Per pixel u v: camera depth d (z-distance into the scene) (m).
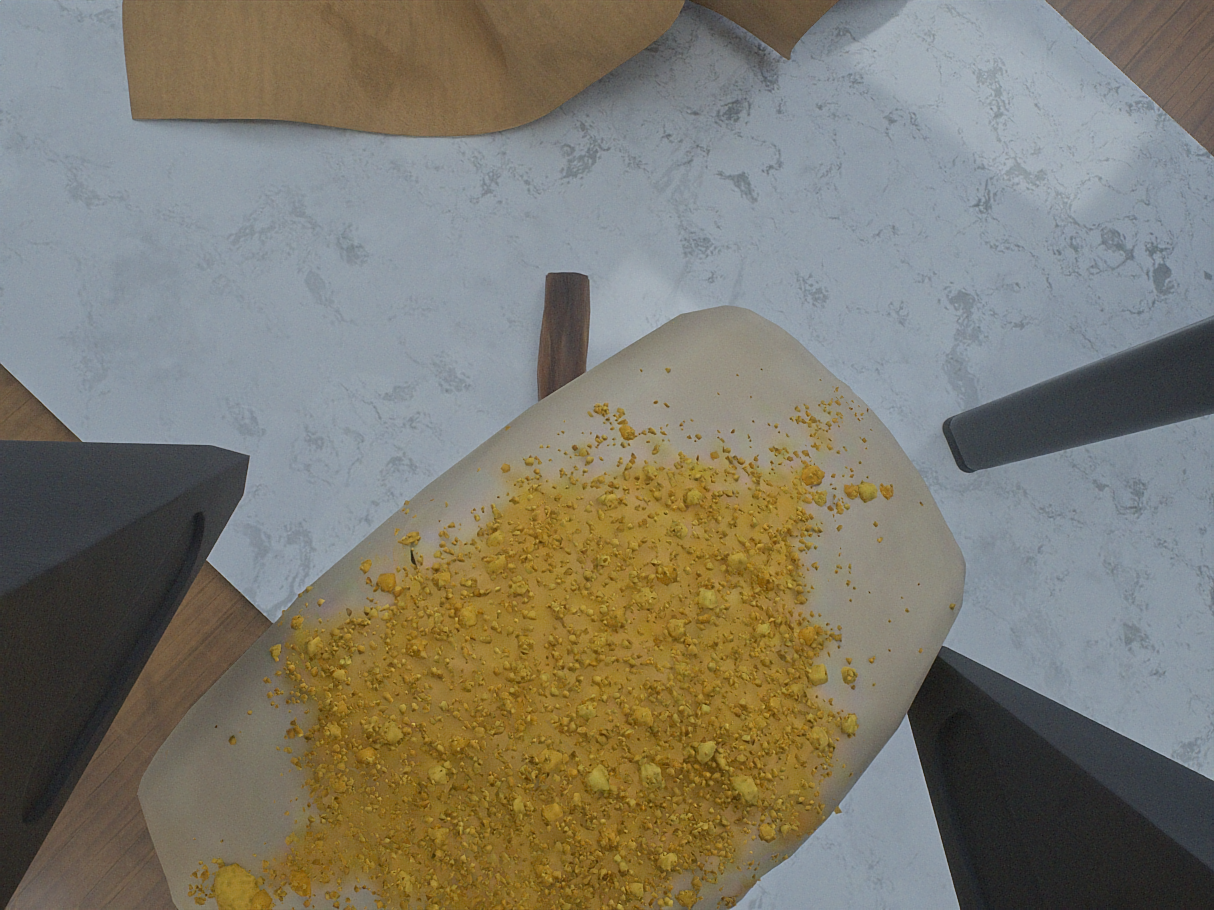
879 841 0.243
